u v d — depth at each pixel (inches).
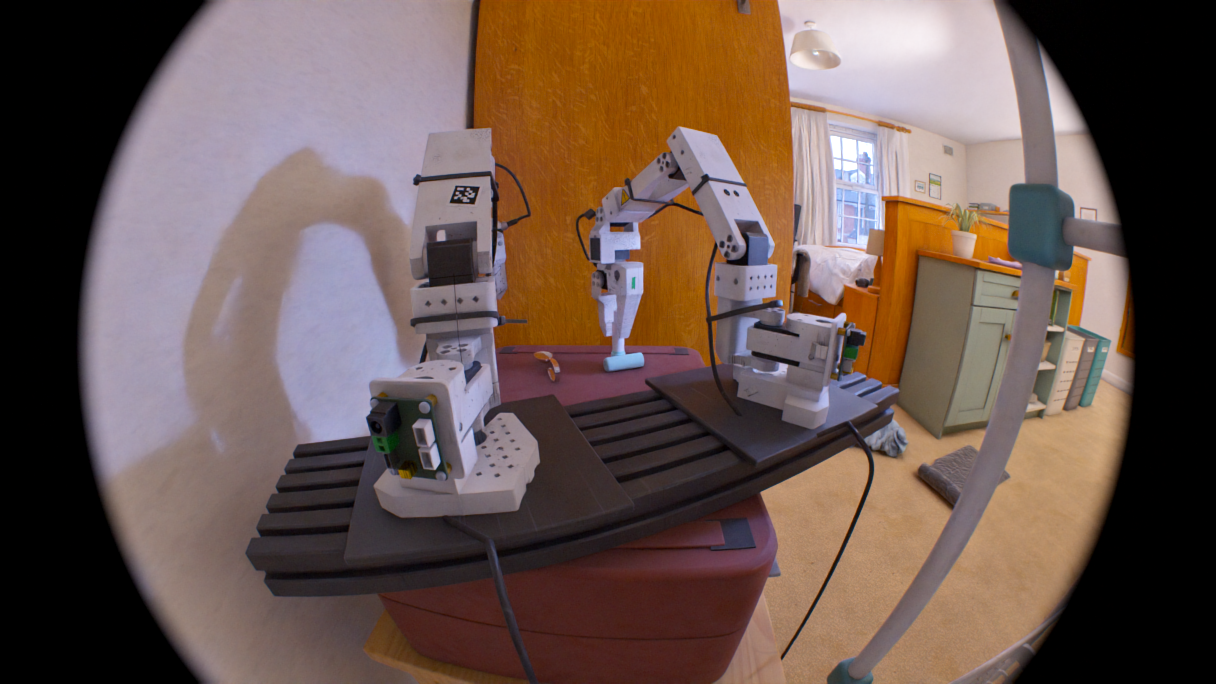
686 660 9.22
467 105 25.39
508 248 28.18
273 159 9.39
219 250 7.75
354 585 6.40
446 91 21.75
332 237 13.61
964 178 133.18
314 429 12.69
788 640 24.75
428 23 17.26
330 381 13.91
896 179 136.28
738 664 10.84
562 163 26.03
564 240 27.74
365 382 16.49
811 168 140.79
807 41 69.68
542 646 9.35
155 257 5.21
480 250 8.93
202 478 6.79
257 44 6.60
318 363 13.16
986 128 95.08
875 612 24.89
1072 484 27.51
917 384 58.47
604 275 19.95
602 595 8.25
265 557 5.37
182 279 6.36
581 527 8.20
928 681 15.49
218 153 6.81
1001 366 44.99
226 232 7.94
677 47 22.62
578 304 29.11
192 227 6.47
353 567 6.30
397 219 18.66
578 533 8.55
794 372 11.54
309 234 12.14
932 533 32.12
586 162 25.91
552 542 8.24
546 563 8.15
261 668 6.33
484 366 9.26
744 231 13.33
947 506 35.52
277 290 10.70
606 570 8.17
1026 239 3.59
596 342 29.90
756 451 9.60
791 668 21.90
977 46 46.78
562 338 30.00
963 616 19.90
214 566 6.29
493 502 7.49
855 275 91.20
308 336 12.54
